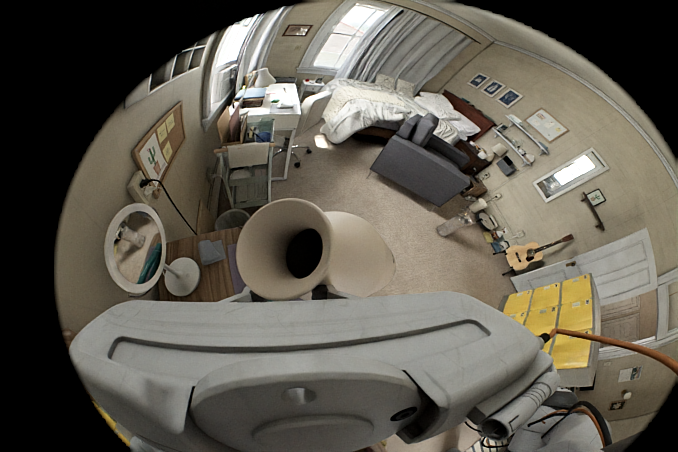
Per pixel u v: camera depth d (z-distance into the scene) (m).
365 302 0.091
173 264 0.371
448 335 0.070
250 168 0.996
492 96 1.623
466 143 2.220
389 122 1.787
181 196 0.551
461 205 2.489
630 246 0.880
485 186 2.523
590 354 0.720
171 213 0.473
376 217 1.787
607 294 1.281
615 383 0.900
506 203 2.386
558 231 1.836
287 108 0.837
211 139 0.793
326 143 1.909
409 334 0.069
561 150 1.344
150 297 0.305
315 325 0.066
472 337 0.069
